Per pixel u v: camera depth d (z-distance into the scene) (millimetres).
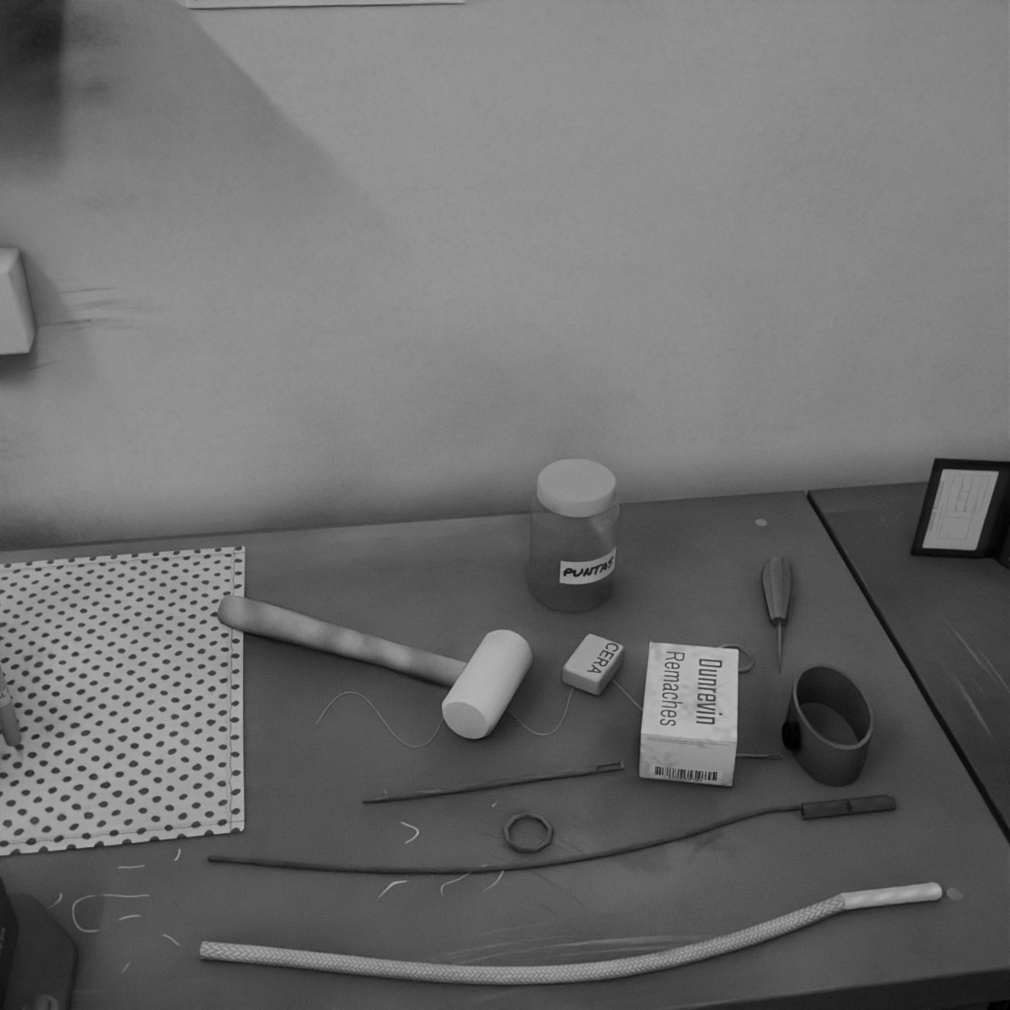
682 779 949
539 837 910
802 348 1201
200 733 984
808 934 848
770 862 896
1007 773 969
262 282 1082
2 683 934
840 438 1270
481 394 1179
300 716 1004
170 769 953
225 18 953
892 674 1056
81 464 1160
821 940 844
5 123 974
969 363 1240
